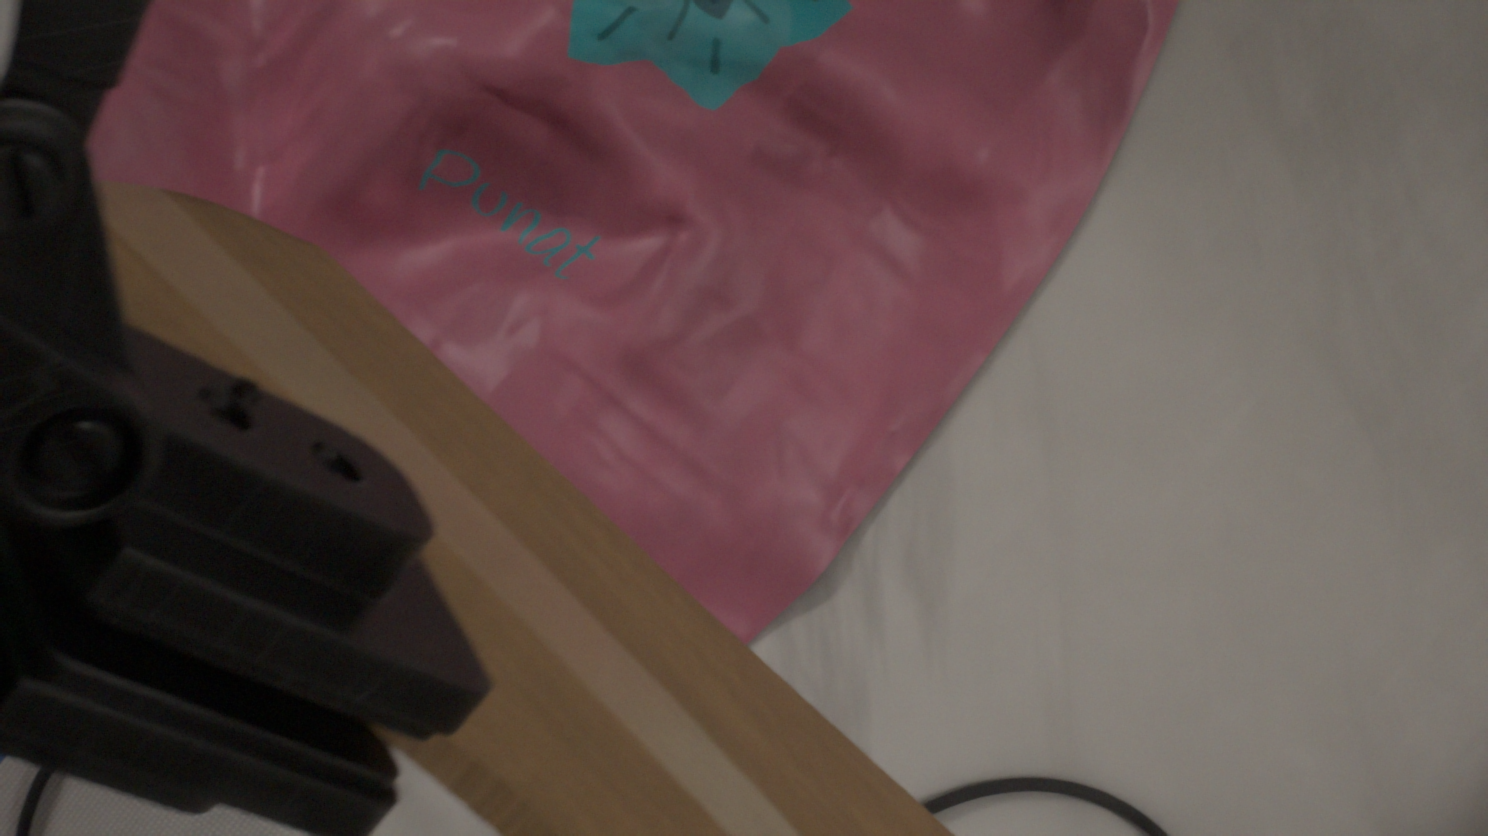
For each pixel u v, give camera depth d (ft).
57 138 0.559
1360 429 2.268
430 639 0.689
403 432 1.023
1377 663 2.260
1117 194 2.276
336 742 0.687
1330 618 2.262
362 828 0.692
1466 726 2.258
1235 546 2.264
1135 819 2.241
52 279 0.581
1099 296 2.272
